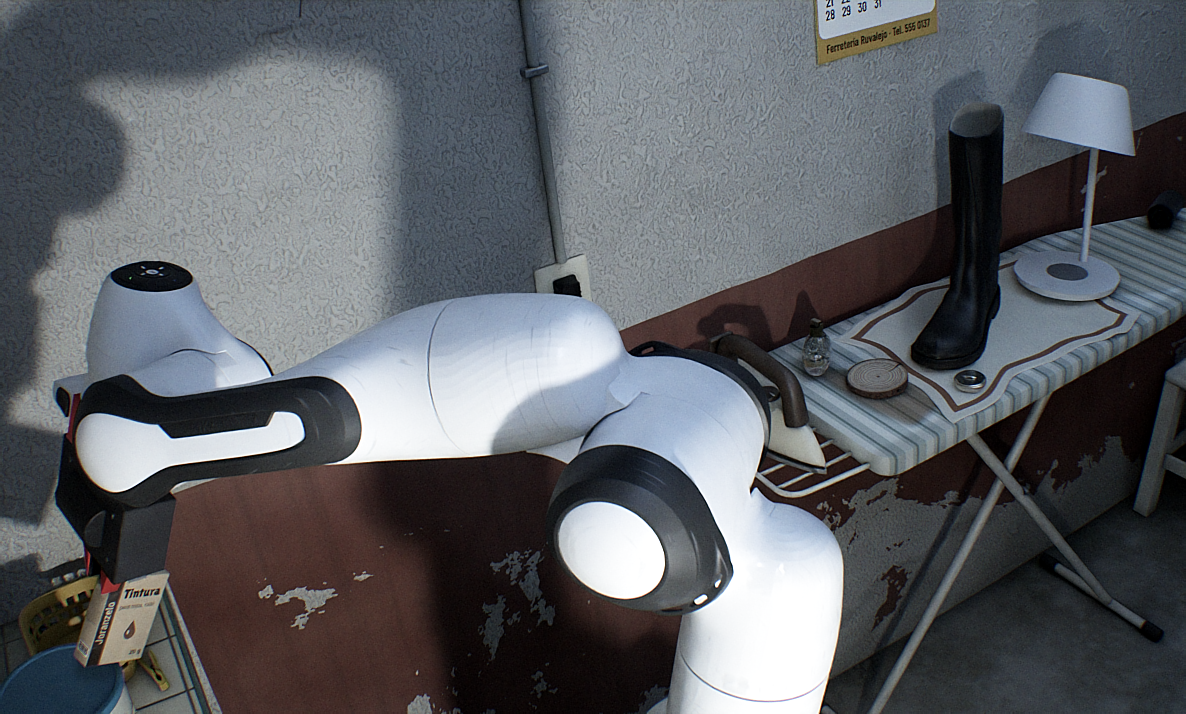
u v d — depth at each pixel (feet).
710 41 5.528
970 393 5.610
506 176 5.240
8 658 4.491
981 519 6.879
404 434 2.558
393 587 5.674
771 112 5.842
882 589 7.626
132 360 2.991
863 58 6.022
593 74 5.283
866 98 6.120
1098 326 5.980
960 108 5.968
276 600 5.370
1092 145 5.804
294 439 2.541
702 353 2.702
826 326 6.519
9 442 4.499
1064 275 6.398
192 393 2.662
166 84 4.375
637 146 5.524
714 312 6.084
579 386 2.419
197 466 2.621
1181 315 6.136
